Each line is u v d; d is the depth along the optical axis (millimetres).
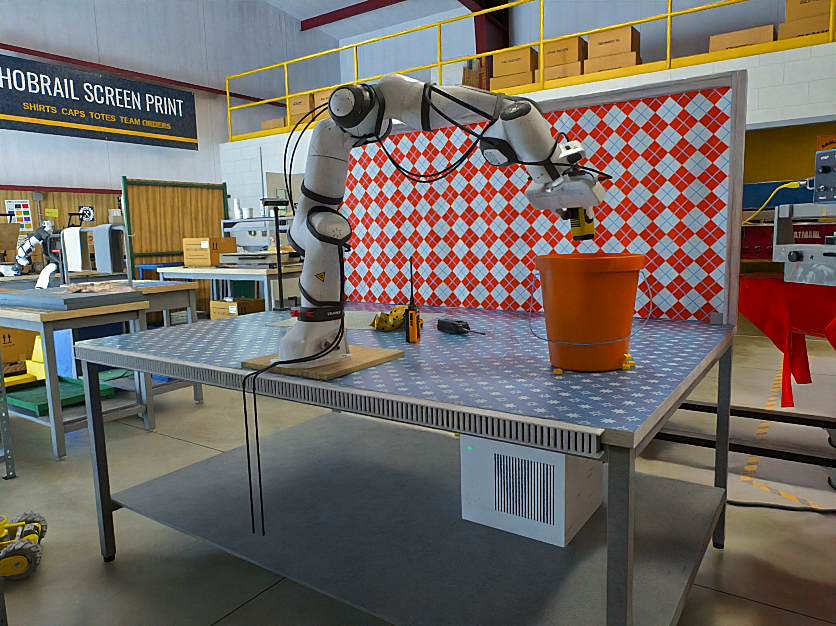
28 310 3235
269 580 2035
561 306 1429
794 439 3212
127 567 2142
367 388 1346
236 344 1947
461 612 1470
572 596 1521
